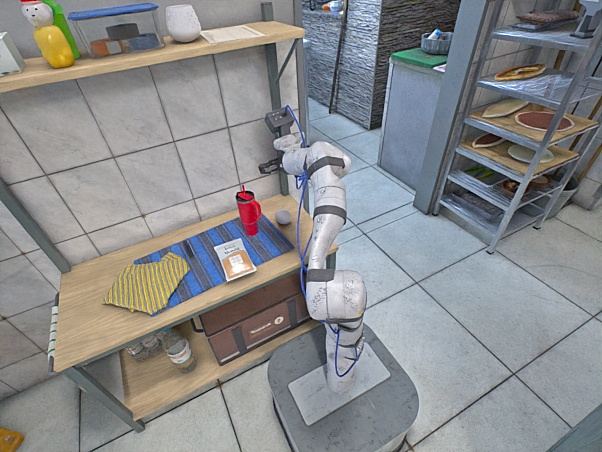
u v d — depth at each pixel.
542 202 2.066
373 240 2.104
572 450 0.762
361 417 1.052
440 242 2.048
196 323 1.565
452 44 1.635
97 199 1.150
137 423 1.284
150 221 1.298
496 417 1.283
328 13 3.283
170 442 1.296
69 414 1.406
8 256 1.122
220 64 1.079
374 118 3.311
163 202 1.276
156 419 1.366
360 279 0.558
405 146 2.410
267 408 1.369
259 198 1.489
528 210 2.163
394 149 2.532
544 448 1.196
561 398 1.319
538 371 1.406
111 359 1.591
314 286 0.564
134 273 1.130
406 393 1.098
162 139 1.133
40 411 1.425
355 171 2.770
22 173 0.997
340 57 3.369
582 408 1.286
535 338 1.521
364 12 2.837
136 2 0.889
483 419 1.281
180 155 1.197
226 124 1.210
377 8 2.688
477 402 1.330
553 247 1.949
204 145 1.217
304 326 1.511
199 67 1.055
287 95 1.256
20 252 1.132
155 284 1.079
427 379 1.413
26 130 0.940
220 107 1.162
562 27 1.461
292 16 1.097
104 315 1.043
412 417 1.041
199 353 1.444
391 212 2.311
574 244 1.955
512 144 1.841
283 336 1.479
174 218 1.341
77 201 1.122
